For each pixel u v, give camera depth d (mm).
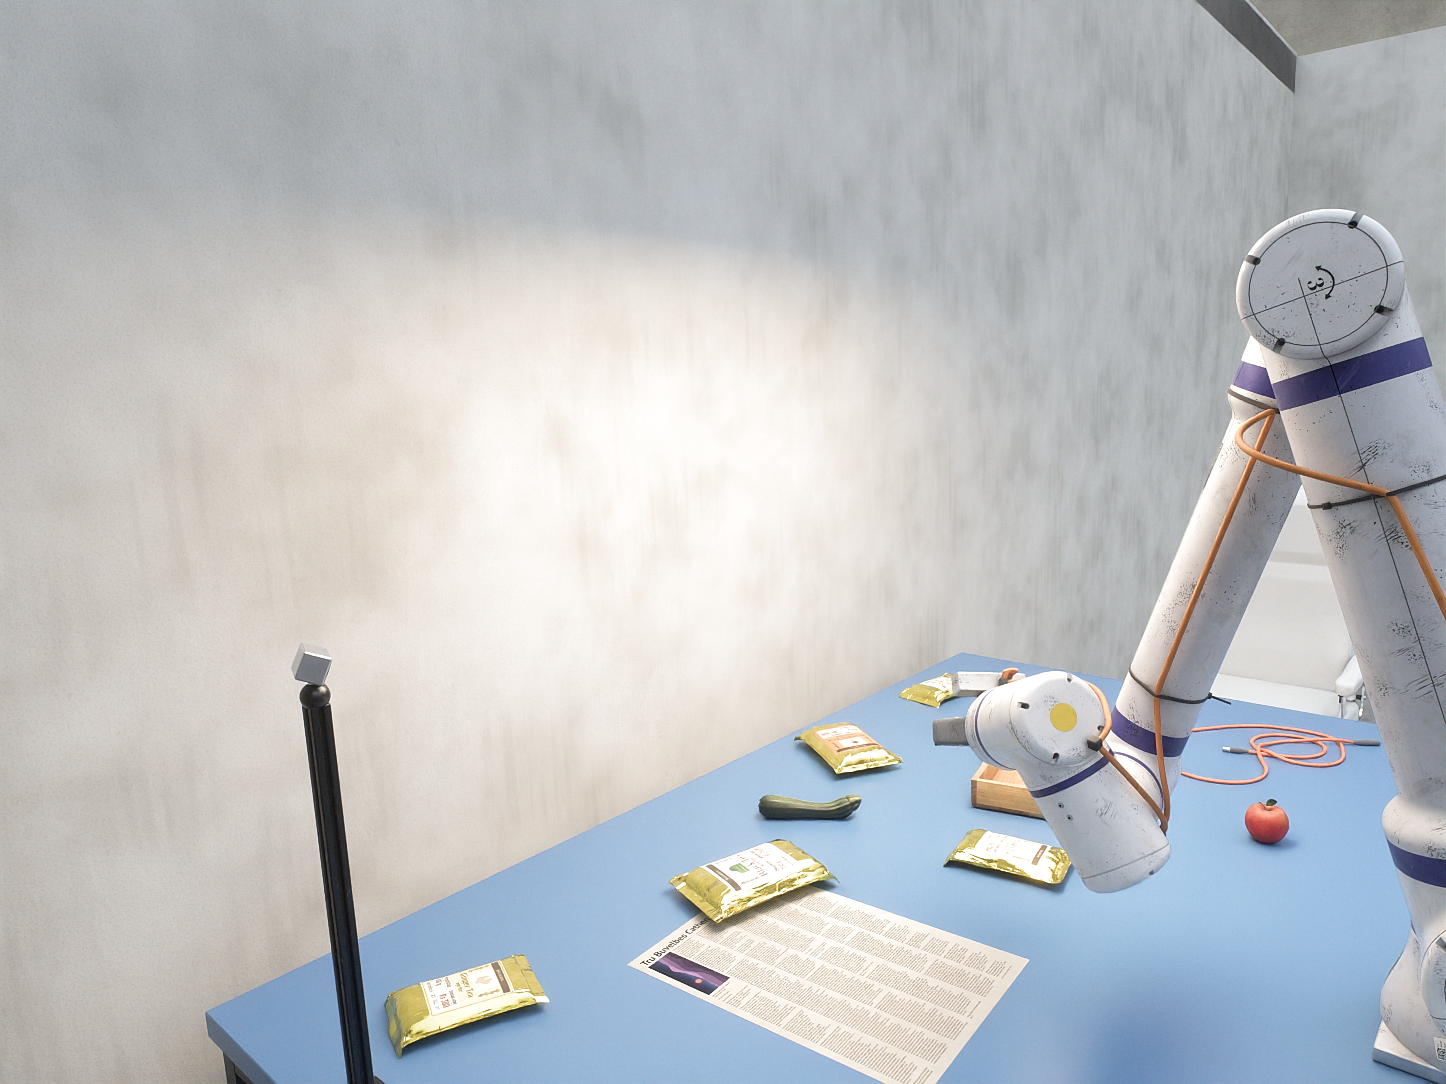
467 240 1502
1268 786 1708
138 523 1184
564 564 1707
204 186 1208
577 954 1281
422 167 1433
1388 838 873
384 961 1281
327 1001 1201
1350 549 833
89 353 1129
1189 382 4503
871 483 2459
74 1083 1182
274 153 1269
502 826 1652
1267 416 946
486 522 1573
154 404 1186
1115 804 1010
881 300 2422
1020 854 1444
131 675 1192
